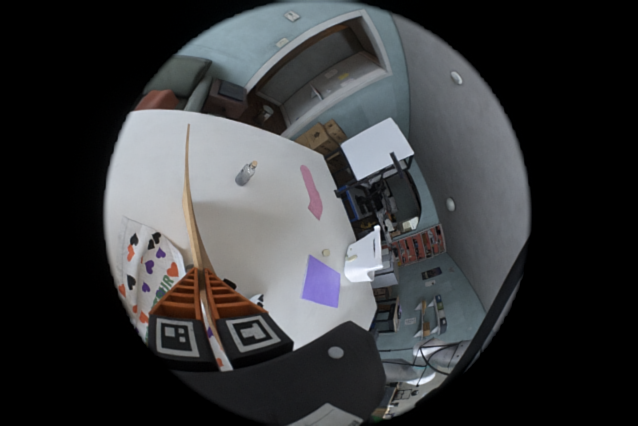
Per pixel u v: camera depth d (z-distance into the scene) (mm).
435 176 2498
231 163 376
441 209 2871
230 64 535
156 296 98
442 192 2397
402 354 1016
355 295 695
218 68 502
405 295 2518
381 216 2730
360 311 678
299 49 1264
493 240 640
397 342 1322
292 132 1968
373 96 1527
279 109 2495
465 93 313
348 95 1454
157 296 100
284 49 596
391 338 1484
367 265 591
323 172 917
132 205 93
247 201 391
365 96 1520
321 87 1950
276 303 339
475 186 933
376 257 567
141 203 119
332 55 1442
